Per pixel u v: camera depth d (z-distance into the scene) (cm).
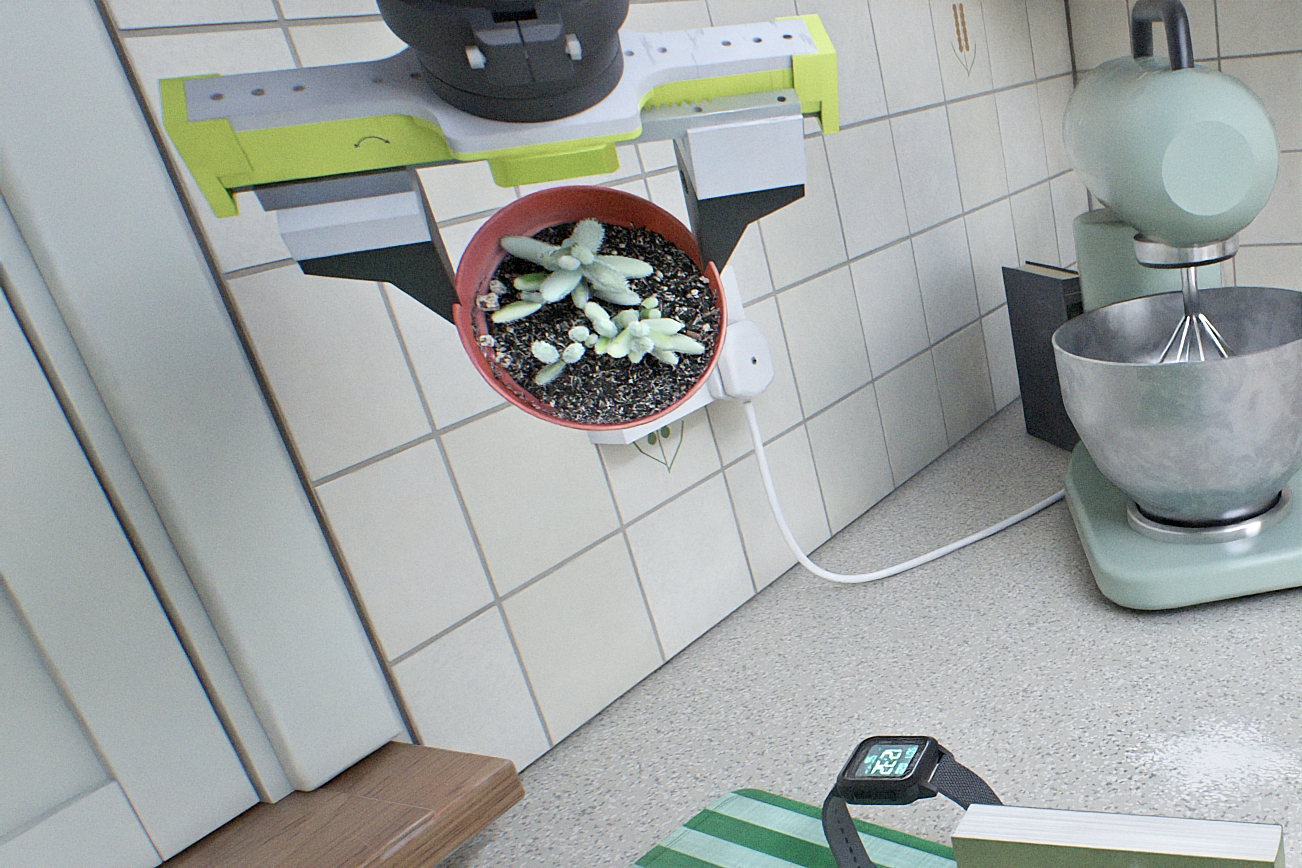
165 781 58.6
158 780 58.3
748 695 83.3
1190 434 81.0
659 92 37.9
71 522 54.4
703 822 69.6
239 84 33.6
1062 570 96.3
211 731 60.5
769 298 97.4
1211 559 86.1
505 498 74.8
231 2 58.5
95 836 56.0
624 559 84.3
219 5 58.0
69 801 55.3
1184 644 83.4
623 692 84.9
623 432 79.4
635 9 82.5
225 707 60.6
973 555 100.8
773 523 99.4
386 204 36.4
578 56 32.8
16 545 52.6
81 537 54.8
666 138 38.3
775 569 100.0
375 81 34.9
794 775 73.7
